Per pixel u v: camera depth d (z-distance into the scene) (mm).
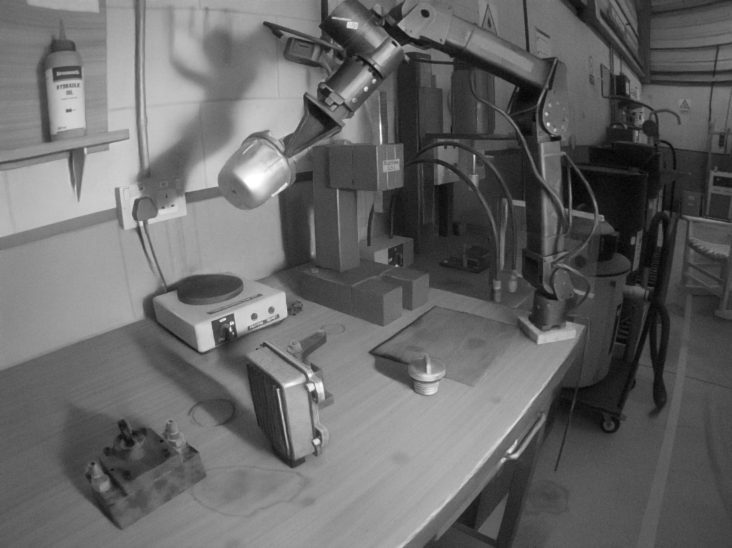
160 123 835
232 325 756
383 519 395
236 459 483
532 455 859
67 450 462
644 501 1267
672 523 1161
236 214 1032
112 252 811
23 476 410
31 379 619
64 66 553
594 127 3523
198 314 741
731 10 5112
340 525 389
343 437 526
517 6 1996
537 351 702
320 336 605
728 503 1209
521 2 2031
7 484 398
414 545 380
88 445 478
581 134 3177
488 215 963
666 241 1358
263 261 1120
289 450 446
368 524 389
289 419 427
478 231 1678
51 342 726
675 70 5729
